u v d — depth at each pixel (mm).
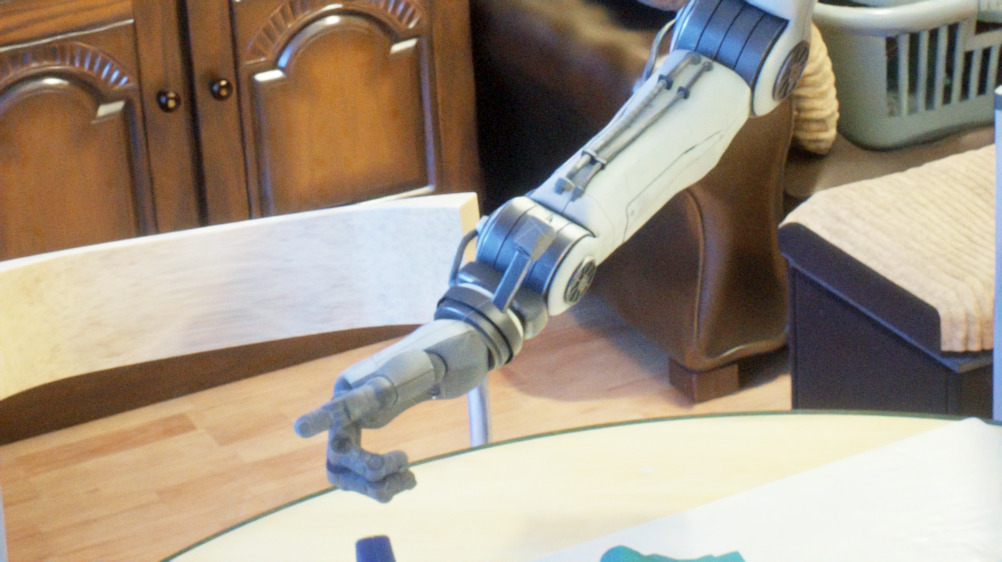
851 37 3681
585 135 3714
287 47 3639
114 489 3462
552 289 1771
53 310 2302
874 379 3235
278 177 3679
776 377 3647
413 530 1874
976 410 3086
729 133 1935
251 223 2370
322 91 3673
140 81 3551
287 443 3554
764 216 3500
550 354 3759
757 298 3539
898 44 3679
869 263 3183
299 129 3673
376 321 2370
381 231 2354
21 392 3588
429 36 3729
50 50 3473
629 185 1844
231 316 2374
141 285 2347
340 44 3665
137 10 3519
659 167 1871
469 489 1925
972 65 3764
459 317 1747
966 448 1922
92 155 3540
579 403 3610
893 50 3793
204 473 3488
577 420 3564
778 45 1937
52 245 3550
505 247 1782
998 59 4061
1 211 3502
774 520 1841
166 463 3521
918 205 3275
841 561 1784
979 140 3686
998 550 1785
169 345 2360
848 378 3293
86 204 3556
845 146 3655
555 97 3661
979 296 3054
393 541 1861
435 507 1903
